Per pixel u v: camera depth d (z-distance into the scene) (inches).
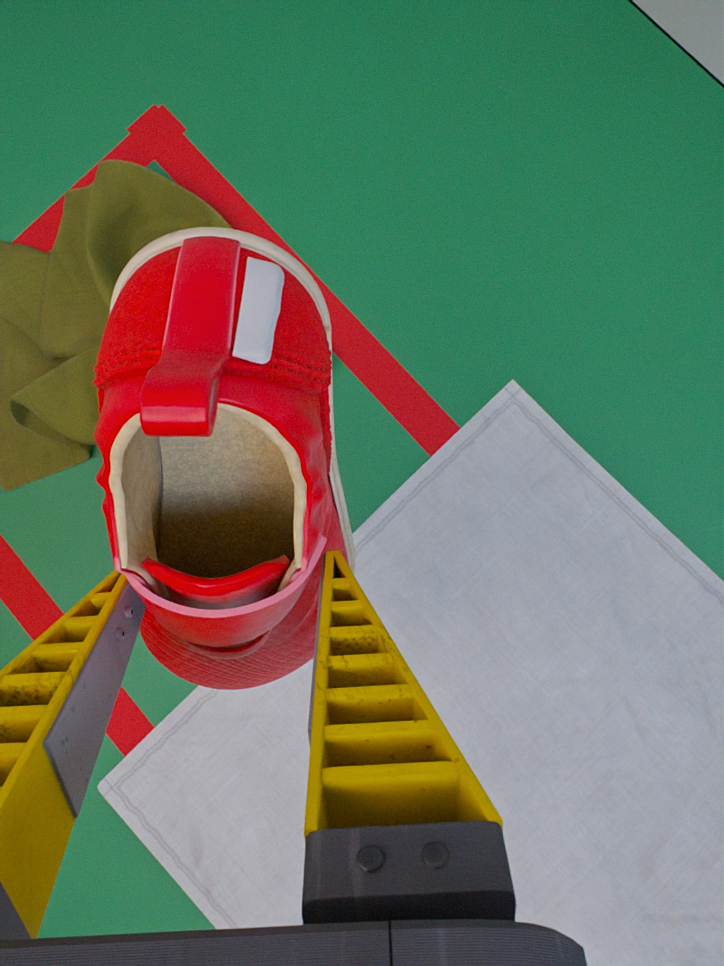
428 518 18.11
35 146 20.01
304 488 6.71
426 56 19.34
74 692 6.38
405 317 18.69
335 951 3.94
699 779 17.00
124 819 17.99
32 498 19.03
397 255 18.87
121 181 18.62
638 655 17.38
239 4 19.93
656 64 18.81
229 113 19.64
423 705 5.86
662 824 16.97
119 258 19.05
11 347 19.33
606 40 18.98
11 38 20.39
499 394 18.27
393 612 17.95
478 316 18.54
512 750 17.40
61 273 18.64
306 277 7.25
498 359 18.39
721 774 16.97
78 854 18.03
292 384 6.28
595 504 17.80
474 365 18.42
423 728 5.64
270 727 17.92
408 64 19.36
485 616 17.76
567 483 17.91
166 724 18.13
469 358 18.45
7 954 4.03
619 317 18.25
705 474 17.70
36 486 19.05
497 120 19.01
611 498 17.79
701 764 17.03
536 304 18.45
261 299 6.29
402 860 4.62
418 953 3.91
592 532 17.74
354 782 5.27
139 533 7.77
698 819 16.92
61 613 18.65
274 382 6.11
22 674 6.56
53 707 6.12
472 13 19.35
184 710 18.13
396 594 17.99
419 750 5.74
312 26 19.69
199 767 17.96
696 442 17.79
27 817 5.51
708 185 18.39
